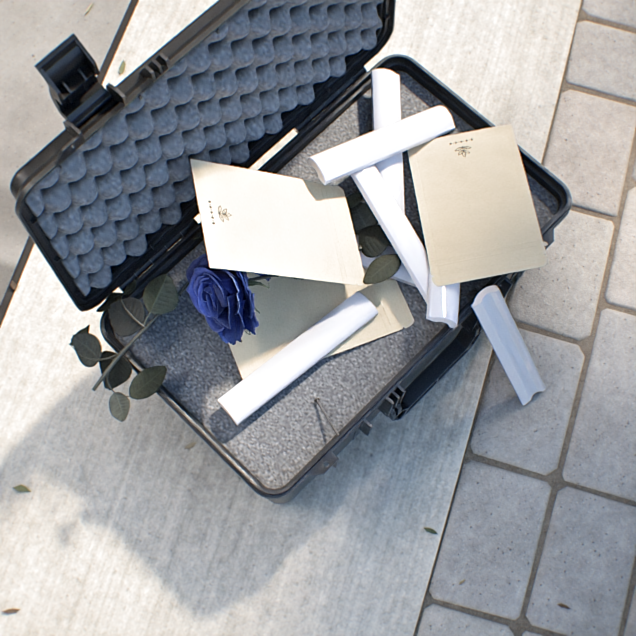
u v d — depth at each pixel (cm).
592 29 152.9
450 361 131.9
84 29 154.3
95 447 134.8
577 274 141.0
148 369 121.4
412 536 130.7
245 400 120.3
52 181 99.4
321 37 123.1
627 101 149.3
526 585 128.7
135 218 119.5
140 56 152.6
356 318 123.8
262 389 120.8
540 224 129.3
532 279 140.9
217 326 117.3
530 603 128.0
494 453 133.8
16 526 131.8
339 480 133.0
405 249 123.8
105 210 112.0
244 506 132.2
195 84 109.7
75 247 113.2
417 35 152.8
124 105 99.4
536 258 121.0
